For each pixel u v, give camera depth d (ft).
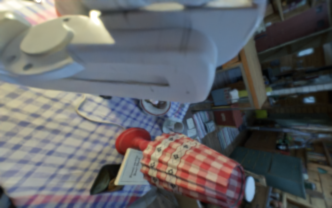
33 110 1.018
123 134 1.459
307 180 6.656
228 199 0.622
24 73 0.183
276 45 11.932
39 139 1.022
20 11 1.032
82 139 1.220
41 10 1.122
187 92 0.246
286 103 21.124
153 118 1.832
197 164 0.617
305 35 10.428
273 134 10.437
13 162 0.919
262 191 5.525
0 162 0.876
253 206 4.922
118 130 1.466
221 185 0.516
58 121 1.115
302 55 17.818
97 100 1.350
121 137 1.436
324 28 9.624
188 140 0.848
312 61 17.267
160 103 1.771
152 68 0.168
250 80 3.082
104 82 0.263
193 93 0.246
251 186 4.778
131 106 1.614
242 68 3.065
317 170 6.999
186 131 2.315
